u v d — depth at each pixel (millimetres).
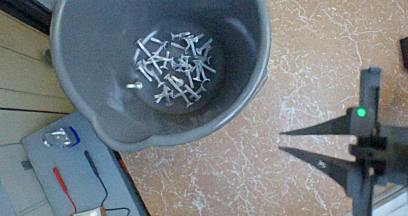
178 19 588
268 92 593
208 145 585
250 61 390
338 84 594
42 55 1090
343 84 594
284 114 589
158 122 449
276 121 588
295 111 590
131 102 505
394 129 222
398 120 587
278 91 593
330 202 574
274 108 590
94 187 664
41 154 671
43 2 495
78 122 677
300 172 579
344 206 573
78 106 348
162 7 538
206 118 390
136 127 397
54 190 664
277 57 599
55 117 941
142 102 561
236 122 589
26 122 774
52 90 1020
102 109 382
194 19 575
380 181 211
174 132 360
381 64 597
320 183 577
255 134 586
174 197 577
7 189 593
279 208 573
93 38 440
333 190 576
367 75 241
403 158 206
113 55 511
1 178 592
